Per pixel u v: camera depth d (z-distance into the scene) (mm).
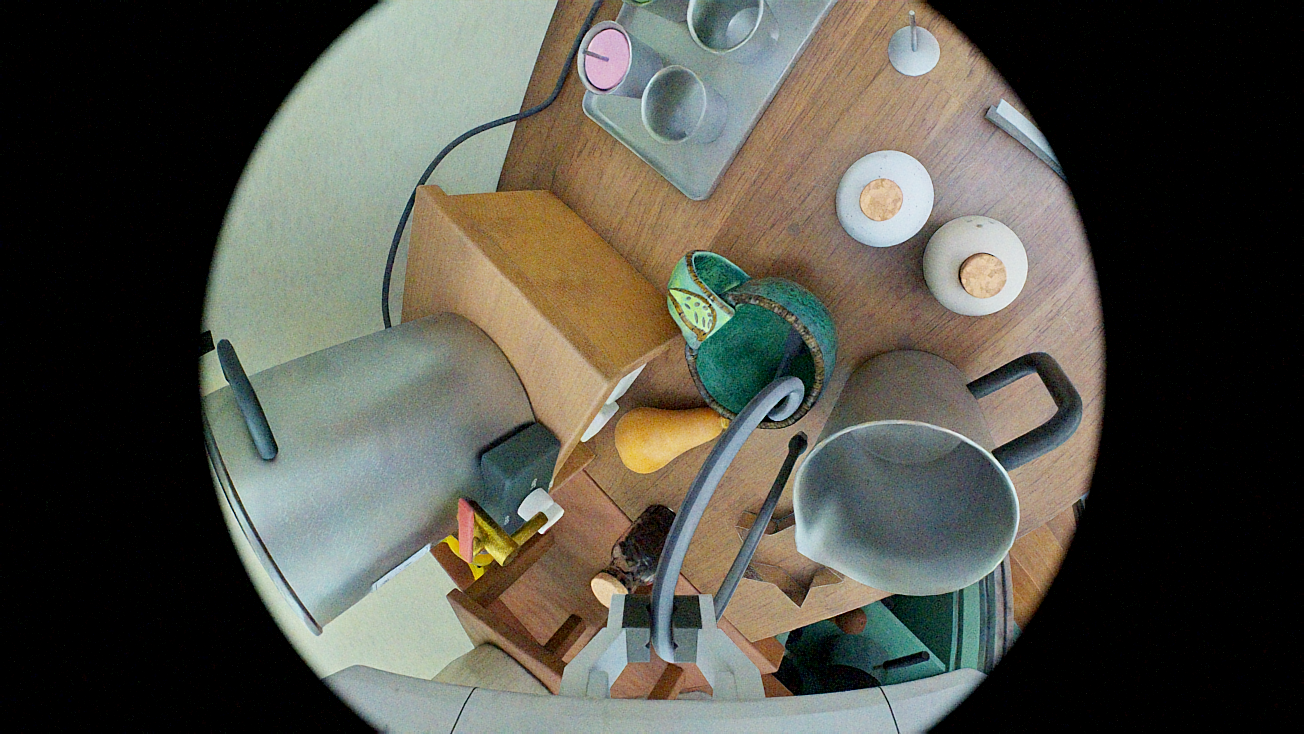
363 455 213
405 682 94
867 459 314
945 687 88
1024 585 1067
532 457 281
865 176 202
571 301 304
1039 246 214
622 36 258
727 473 418
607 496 552
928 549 226
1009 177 211
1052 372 178
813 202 282
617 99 331
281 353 374
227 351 169
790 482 380
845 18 225
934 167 233
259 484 170
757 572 427
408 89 295
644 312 344
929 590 203
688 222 341
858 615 822
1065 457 240
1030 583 1052
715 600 196
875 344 294
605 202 379
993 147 210
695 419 379
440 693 93
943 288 202
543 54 354
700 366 285
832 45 237
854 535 250
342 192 315
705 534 470
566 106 362
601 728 87
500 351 304
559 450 304
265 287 312
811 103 258
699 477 135
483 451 276
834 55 239
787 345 304
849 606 393
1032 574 1042
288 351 380
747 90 275
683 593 537
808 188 281
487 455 270
